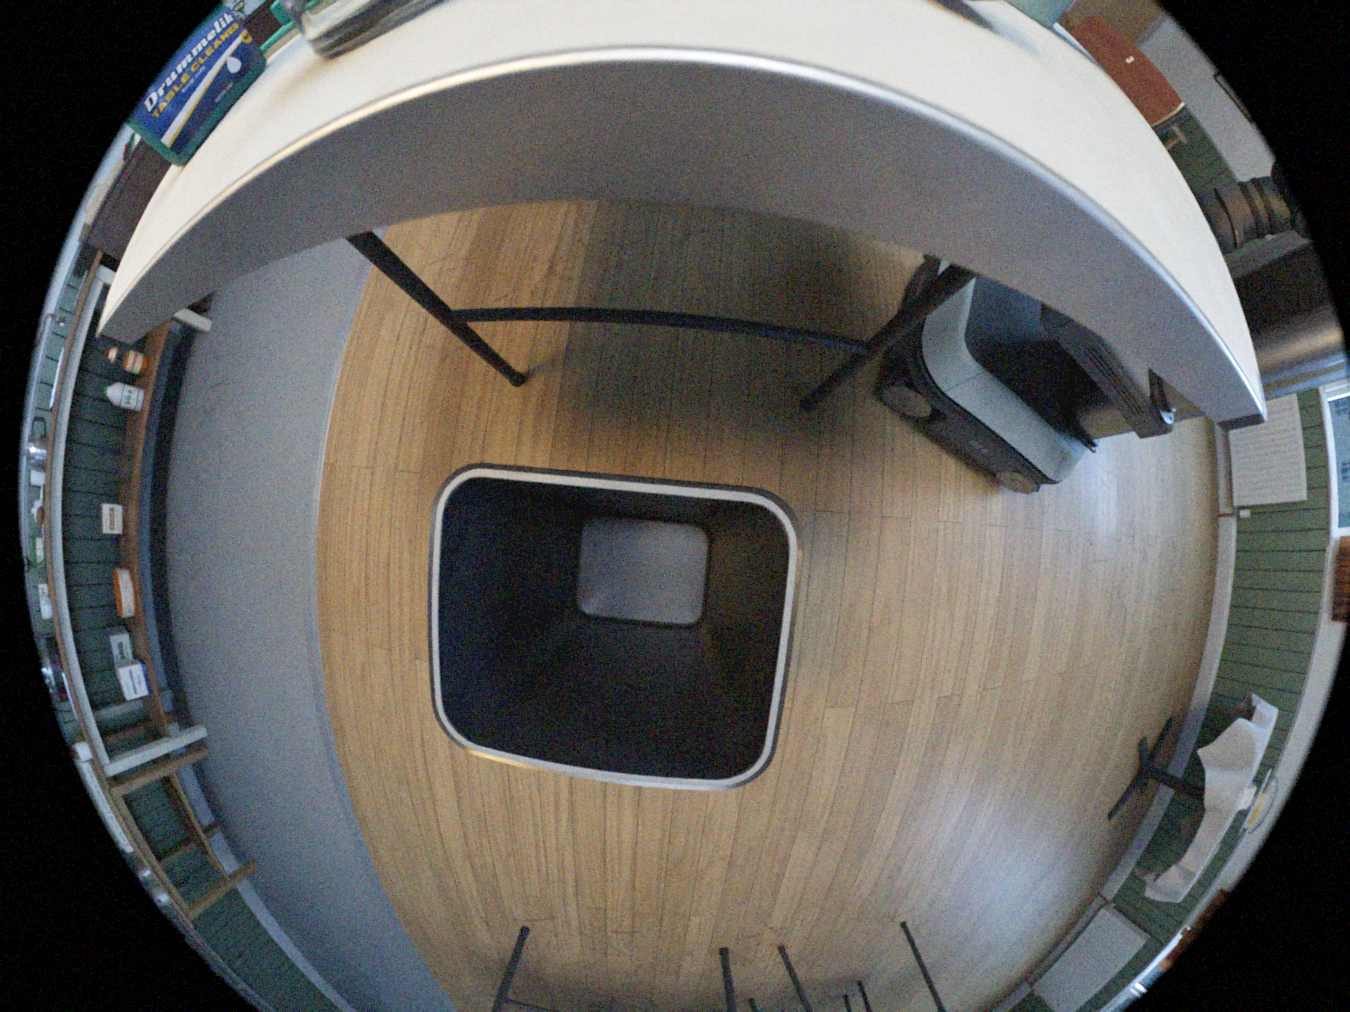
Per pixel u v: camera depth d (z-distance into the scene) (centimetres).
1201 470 87.6
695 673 54.1
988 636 78.2
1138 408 33.6
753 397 79.4
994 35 5.0
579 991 65.2
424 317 78.1
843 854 73.3
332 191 5.8
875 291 82.3
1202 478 87.4
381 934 61.8
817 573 77.7
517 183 7.2
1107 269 5.8
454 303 78.6
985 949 69.1
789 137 5.8
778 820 73.7
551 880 70.2
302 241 7.3
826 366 80.5
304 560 72.9
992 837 74.3
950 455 80.4
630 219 81.3
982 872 73.2
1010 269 7.7
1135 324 7.1
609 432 78.0
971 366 56.4
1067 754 76.8
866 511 78.9
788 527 31.8
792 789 74.4
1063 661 78.6
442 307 44.8
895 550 78.6
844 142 5.6
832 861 73.1
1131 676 79.4
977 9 5.3
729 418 79.0
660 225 81.4
